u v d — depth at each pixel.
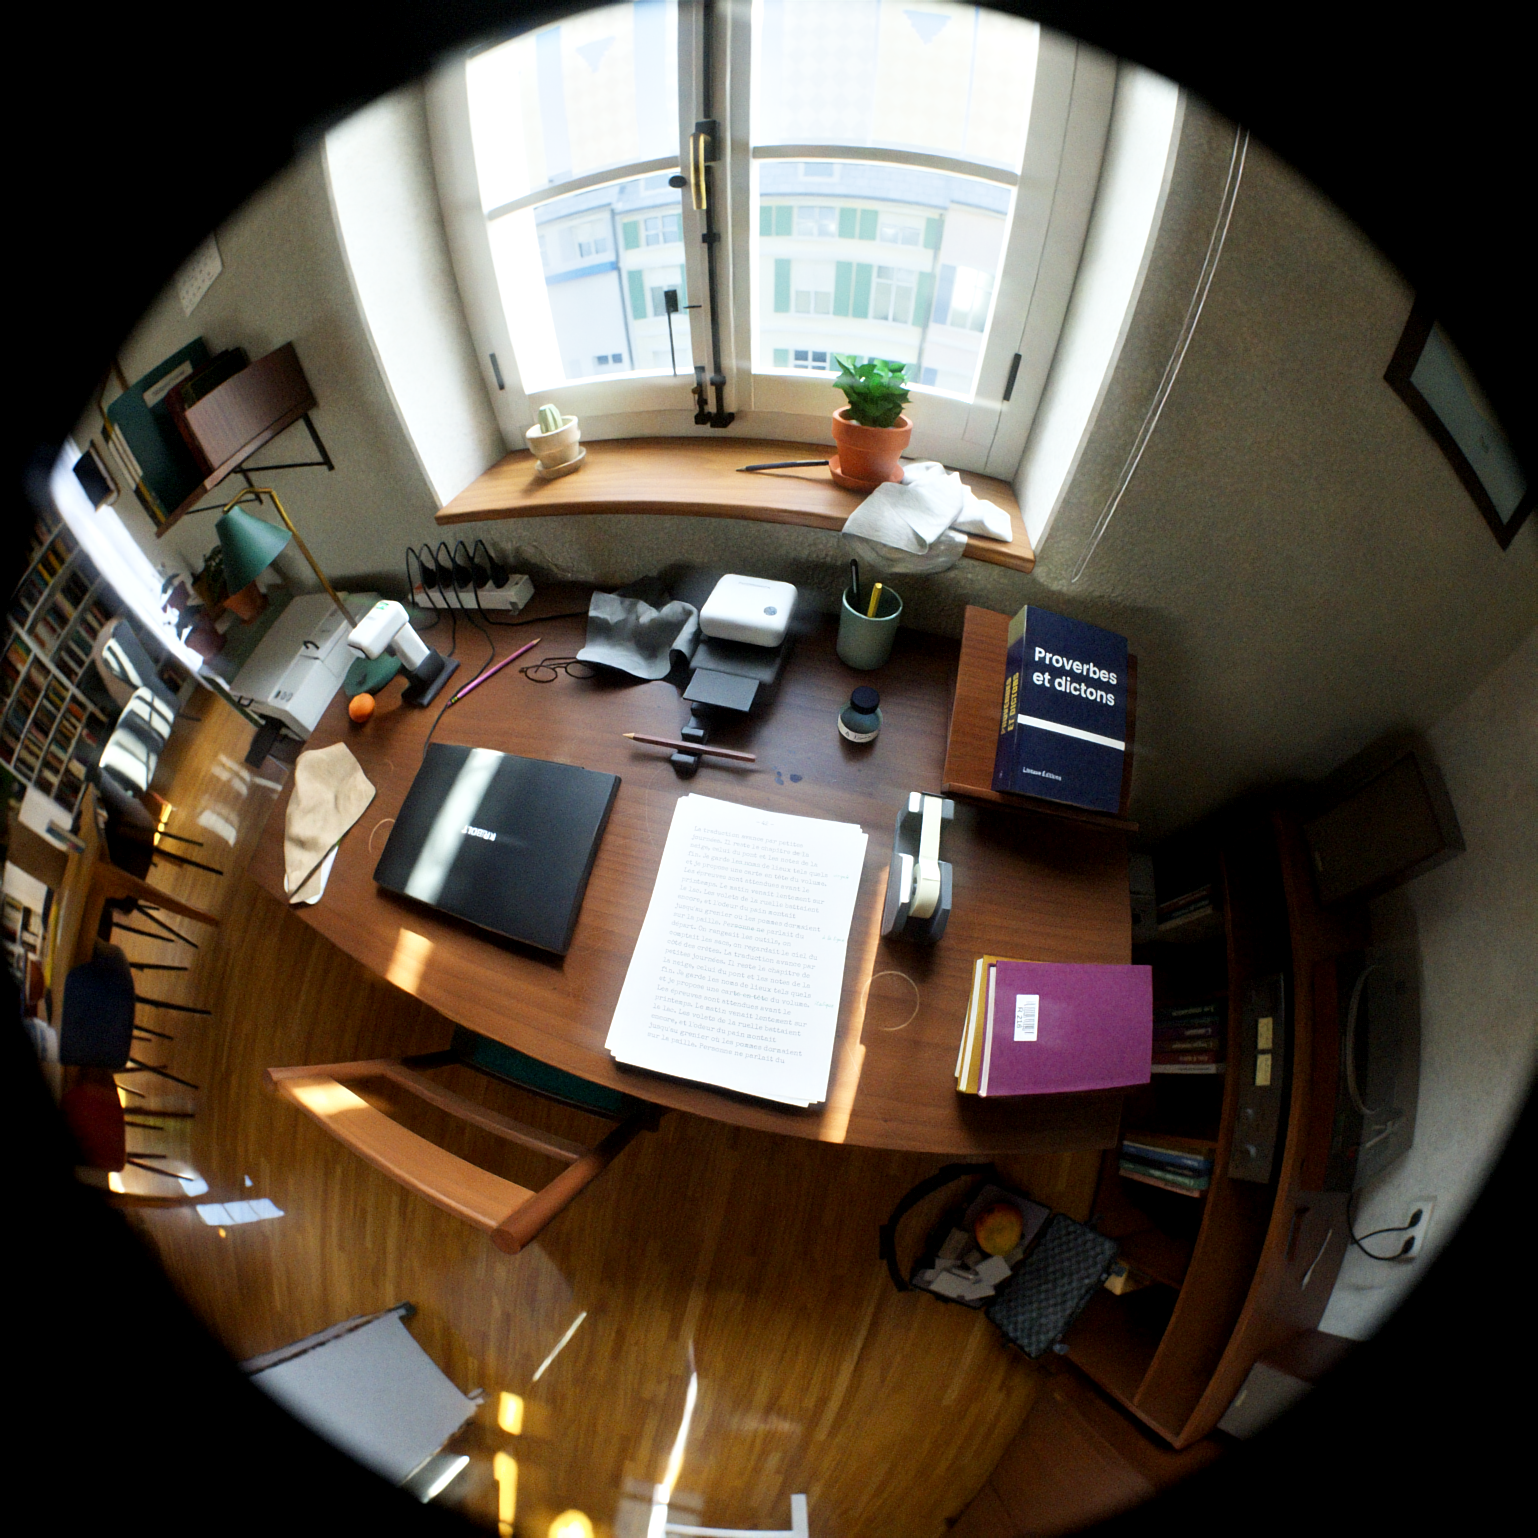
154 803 1.222
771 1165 0.912
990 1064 0.354
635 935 0.474
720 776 0.566
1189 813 0.959
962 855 0.525
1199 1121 0.742
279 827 0.502
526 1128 0.442
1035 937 0.478
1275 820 0.631
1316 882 0.545
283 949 1.025
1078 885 0.506
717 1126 0.956
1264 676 0.543
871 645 0.601
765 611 0.559
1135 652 0.622
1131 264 0.187
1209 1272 0.343
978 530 0.528
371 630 0.471
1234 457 0.302
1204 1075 0.876
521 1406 0.387
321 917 0.445
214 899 1.050
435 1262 0.636
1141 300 0.208
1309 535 0.316
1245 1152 0.429
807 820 0.525
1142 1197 0.728
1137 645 0.608
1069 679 0.477
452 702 0.612
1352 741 0.540
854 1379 0.569
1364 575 0.296
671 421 0.650
